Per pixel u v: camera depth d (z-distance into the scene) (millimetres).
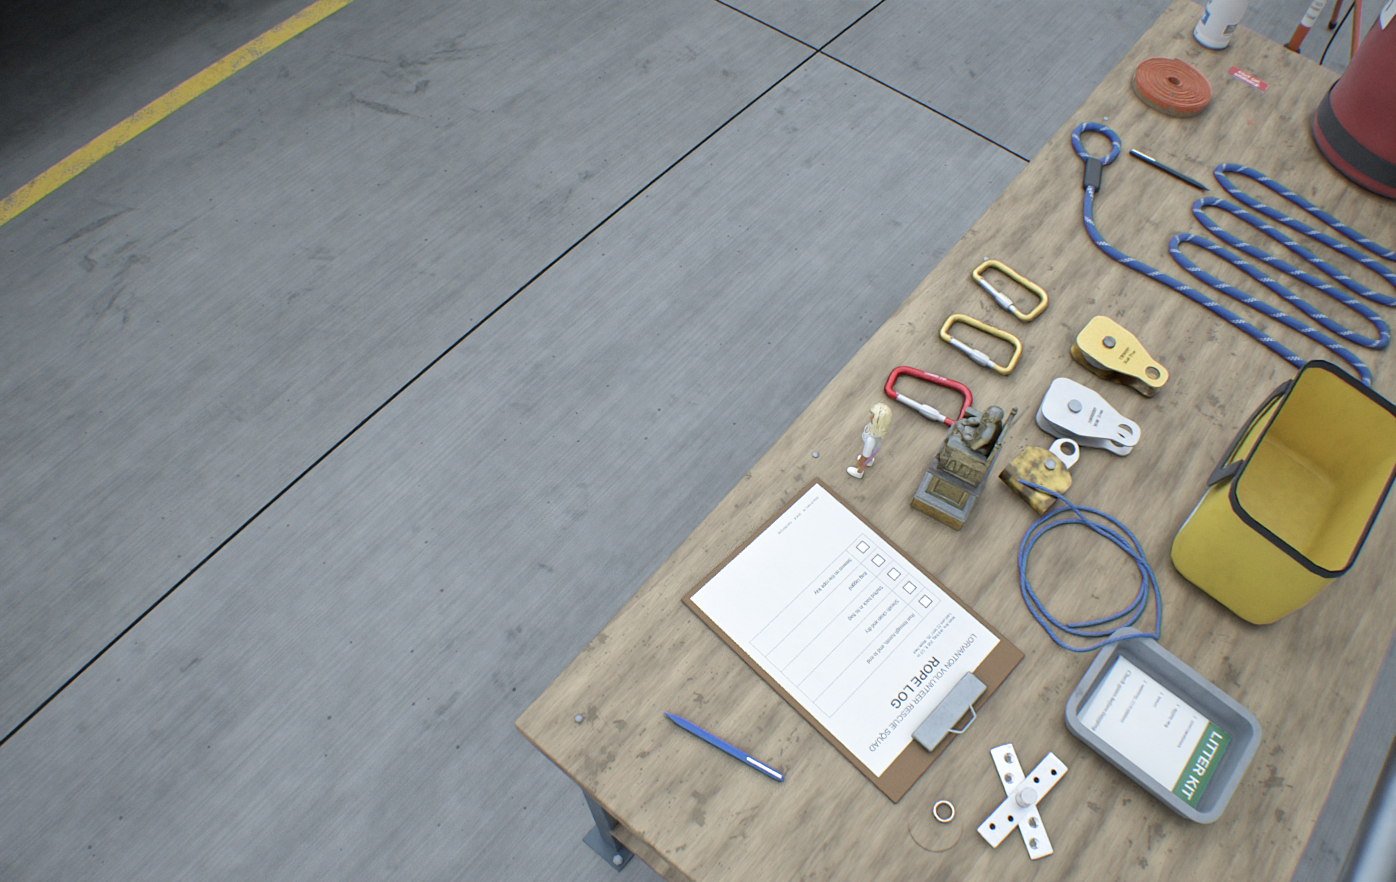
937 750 991
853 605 1078
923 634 1061
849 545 1118
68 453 2136
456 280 2438
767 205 2602
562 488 2124
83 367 2270
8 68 2920
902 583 1094
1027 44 3042
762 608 1074
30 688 1831
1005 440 1205
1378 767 1802
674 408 2243
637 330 2363
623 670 1037
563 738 995
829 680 1031
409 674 1887
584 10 3072
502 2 3093
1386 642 1061
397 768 1785
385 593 1979
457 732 1827
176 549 2015
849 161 2705
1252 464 1184
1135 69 1631
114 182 2624
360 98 2821
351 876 1672
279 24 3028
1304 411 1143
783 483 1166
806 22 3061
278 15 3057
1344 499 1125
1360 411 1083
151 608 1947
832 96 2859
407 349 2318
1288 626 1072
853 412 1223
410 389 2255
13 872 1637
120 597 1949
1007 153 2747
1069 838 944
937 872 927
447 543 2045
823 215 2587
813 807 961
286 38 2986
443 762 1795
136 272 2439
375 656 1904
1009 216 1419
